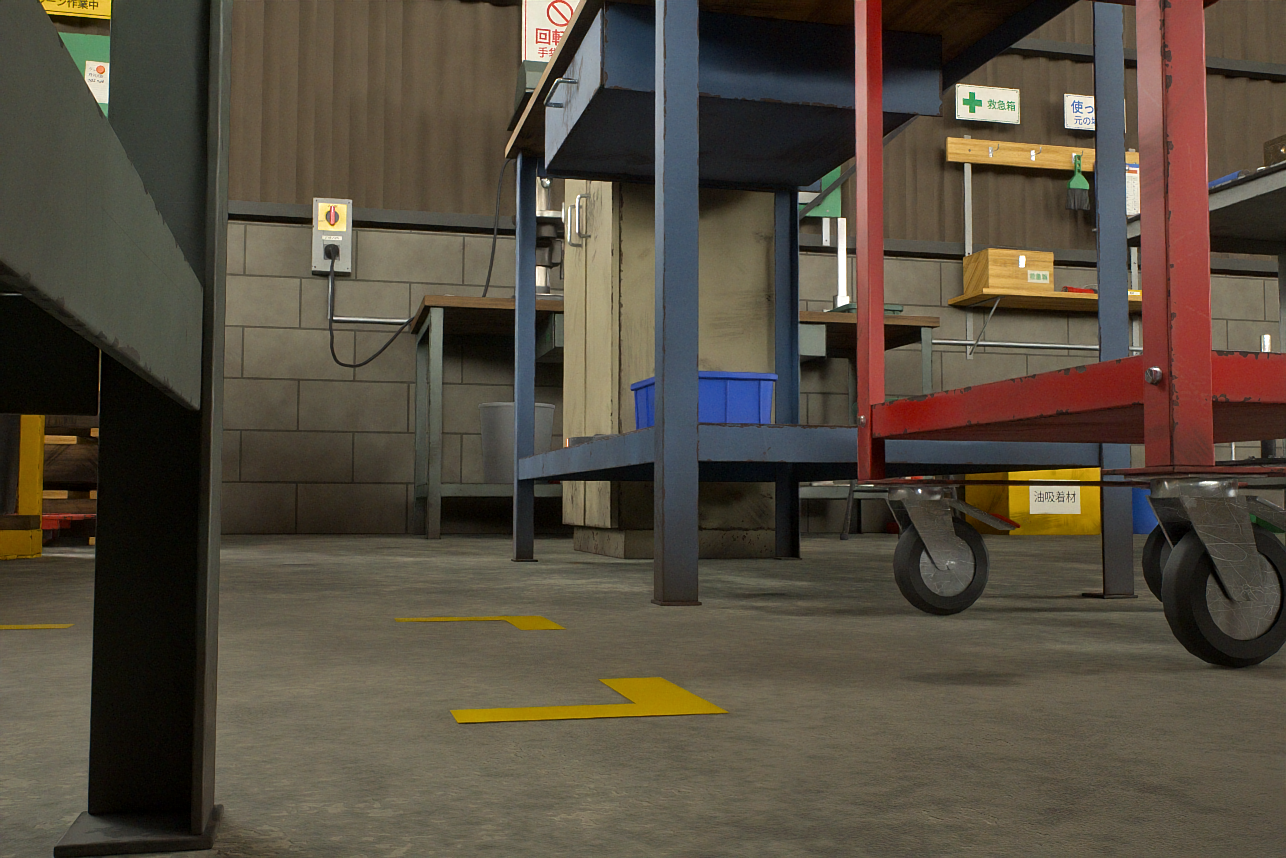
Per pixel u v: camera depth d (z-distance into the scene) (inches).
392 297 195.95
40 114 7.19
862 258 52.79
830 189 211.21
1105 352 62.15
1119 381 35.70
